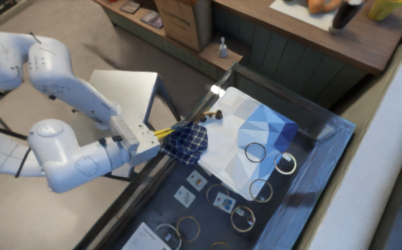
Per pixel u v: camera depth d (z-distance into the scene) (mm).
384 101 626
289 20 884
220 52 1111
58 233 1450
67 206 1525
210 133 665
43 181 1628
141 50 2152
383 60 751
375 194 519
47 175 322
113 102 762
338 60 861
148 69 2028
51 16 2562
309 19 875
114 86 808
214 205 570
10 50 462
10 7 2580
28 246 1432
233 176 600
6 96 2054
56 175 325
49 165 328
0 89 447
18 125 1887
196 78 1924
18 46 482
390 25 819
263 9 929
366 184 531
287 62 1063
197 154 626
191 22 983
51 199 1559
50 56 480
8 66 439
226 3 971
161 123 1754
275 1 945
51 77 463
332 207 515
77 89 536
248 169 605
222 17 1105
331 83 984
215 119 685
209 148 644
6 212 1550
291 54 1002
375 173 540
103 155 381
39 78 454
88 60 2165
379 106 622
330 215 508
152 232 557
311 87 1095
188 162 619
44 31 2446
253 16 916
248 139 645
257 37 1059
